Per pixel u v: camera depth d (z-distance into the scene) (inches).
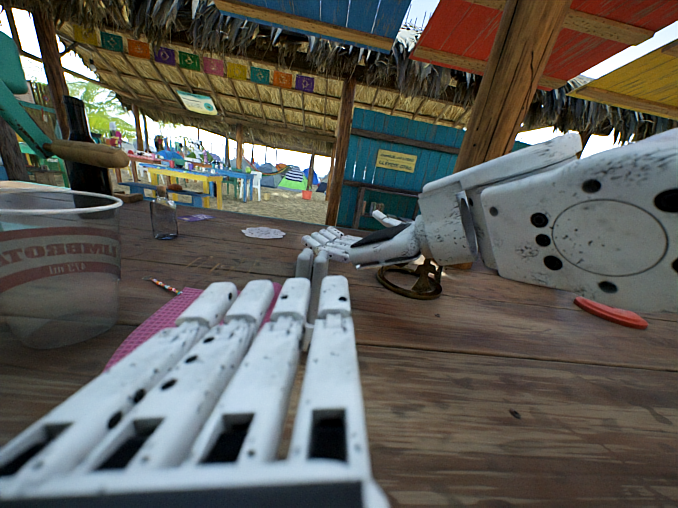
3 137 67.01
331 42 89.16
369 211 129.58
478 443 6.38
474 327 12.09
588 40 43.85
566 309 16.62
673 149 3.34
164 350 2.79
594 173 4.07
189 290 10.98
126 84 281.86
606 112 102.65
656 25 39.44
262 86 267.74
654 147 3.50
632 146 3.76
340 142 120.99
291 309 3.57
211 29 82.81
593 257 4.53
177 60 247.89
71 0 76.58
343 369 2.31
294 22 48.43
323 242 12.75
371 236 11.18
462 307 14.06
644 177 3.55
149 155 228.76
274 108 298.81
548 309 15.86
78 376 6.38
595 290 4.70
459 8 41.22
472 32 45.61
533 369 9.68
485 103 17.83
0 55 9.80
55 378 6.23
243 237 20.11
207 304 3.83
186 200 198.35
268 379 2.24
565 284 5.21
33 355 6.76
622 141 114.17
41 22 97.81
